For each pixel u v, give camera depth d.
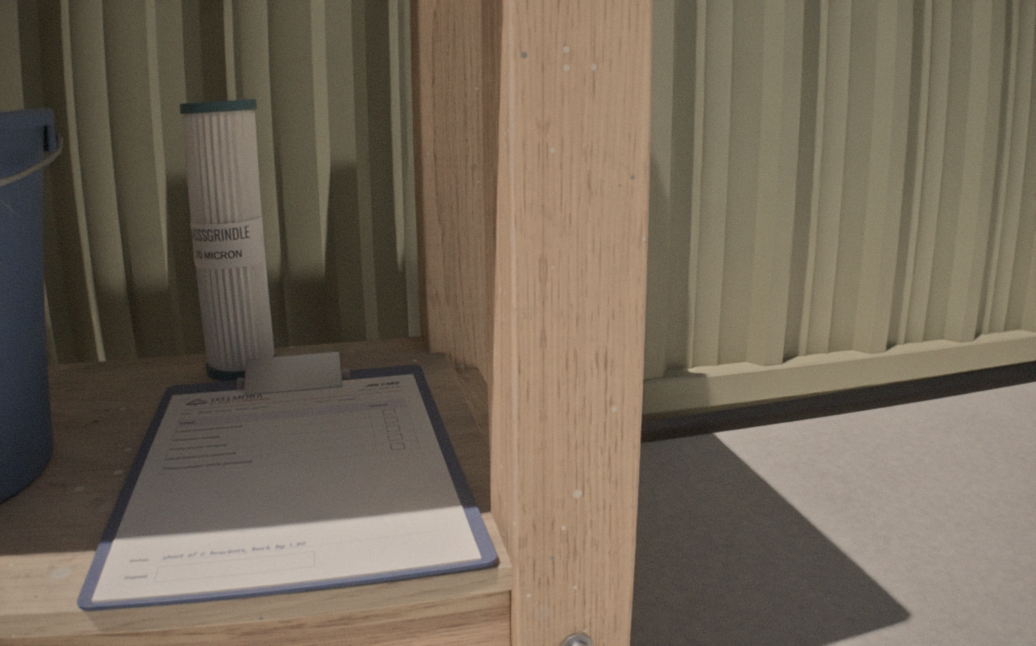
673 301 1.083
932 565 0.772
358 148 0.899
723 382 1.101
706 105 1.018
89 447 0.556
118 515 0.453
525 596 0.426
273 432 0.575
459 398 0.664
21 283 0.465
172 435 0.565
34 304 0.487
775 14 0.995
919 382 1.315
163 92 0.819
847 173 1.102
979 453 1.019
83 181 0.839
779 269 1.085
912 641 0.658
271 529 0.445
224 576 0.397
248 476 0.508
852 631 0.679
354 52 0.868
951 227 1.181
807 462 1.013
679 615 0.715
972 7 1.089
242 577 0.398
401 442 0.563
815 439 1.081
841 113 1.074
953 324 1.219
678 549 0.824
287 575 0.402
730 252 1.085
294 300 0.947
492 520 0.476
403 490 0.495
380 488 0.497
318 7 0.850
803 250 1.116
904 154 1.092
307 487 0.496
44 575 0.396
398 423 0.595
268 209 0.909
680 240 1.061
